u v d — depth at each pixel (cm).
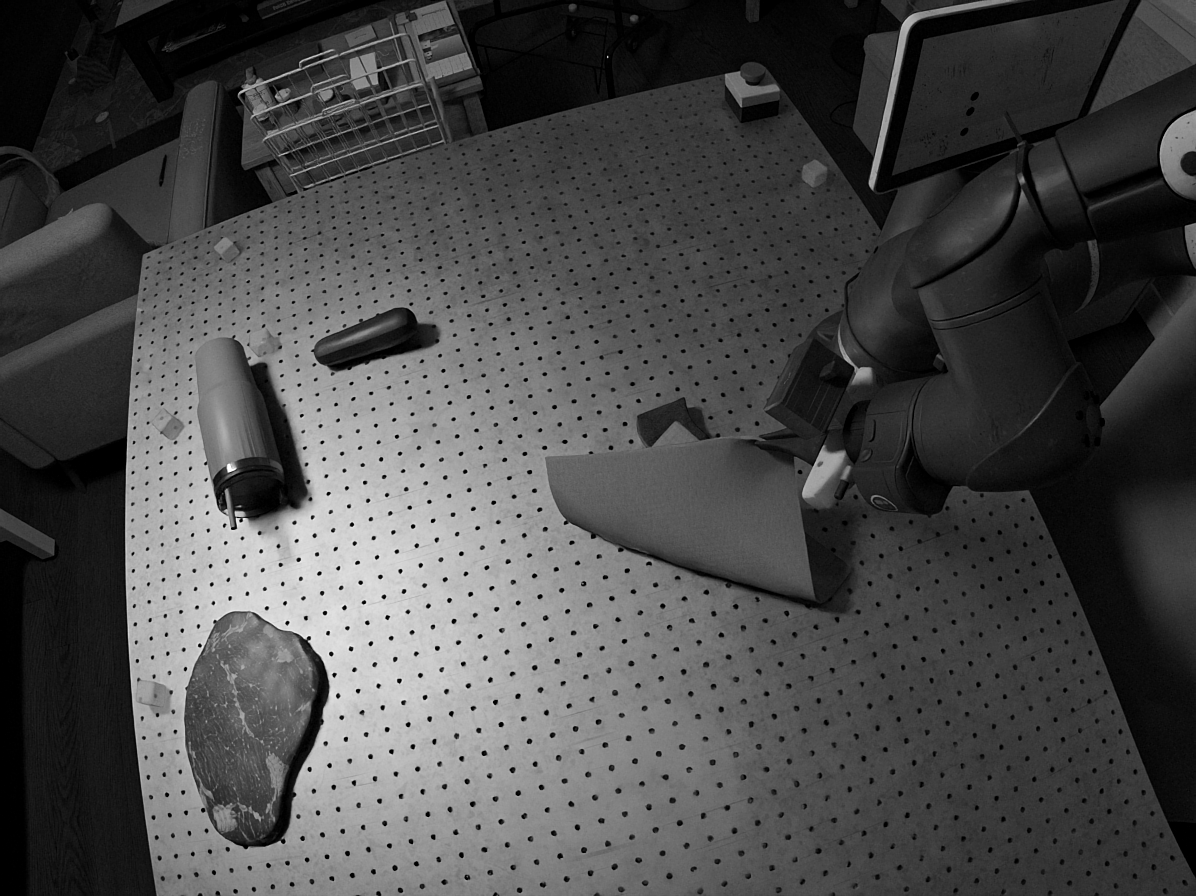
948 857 65.3
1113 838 62.6
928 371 76.5
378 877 71.2
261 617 86.1
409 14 180.6
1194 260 50.7
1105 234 36.2
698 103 117.6
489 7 275.8
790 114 114.5
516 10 234.0
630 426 92.1
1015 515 81.0
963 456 48.0
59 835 148.9
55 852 146.9
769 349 94.8
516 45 260.2
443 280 106.5
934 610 77.5
